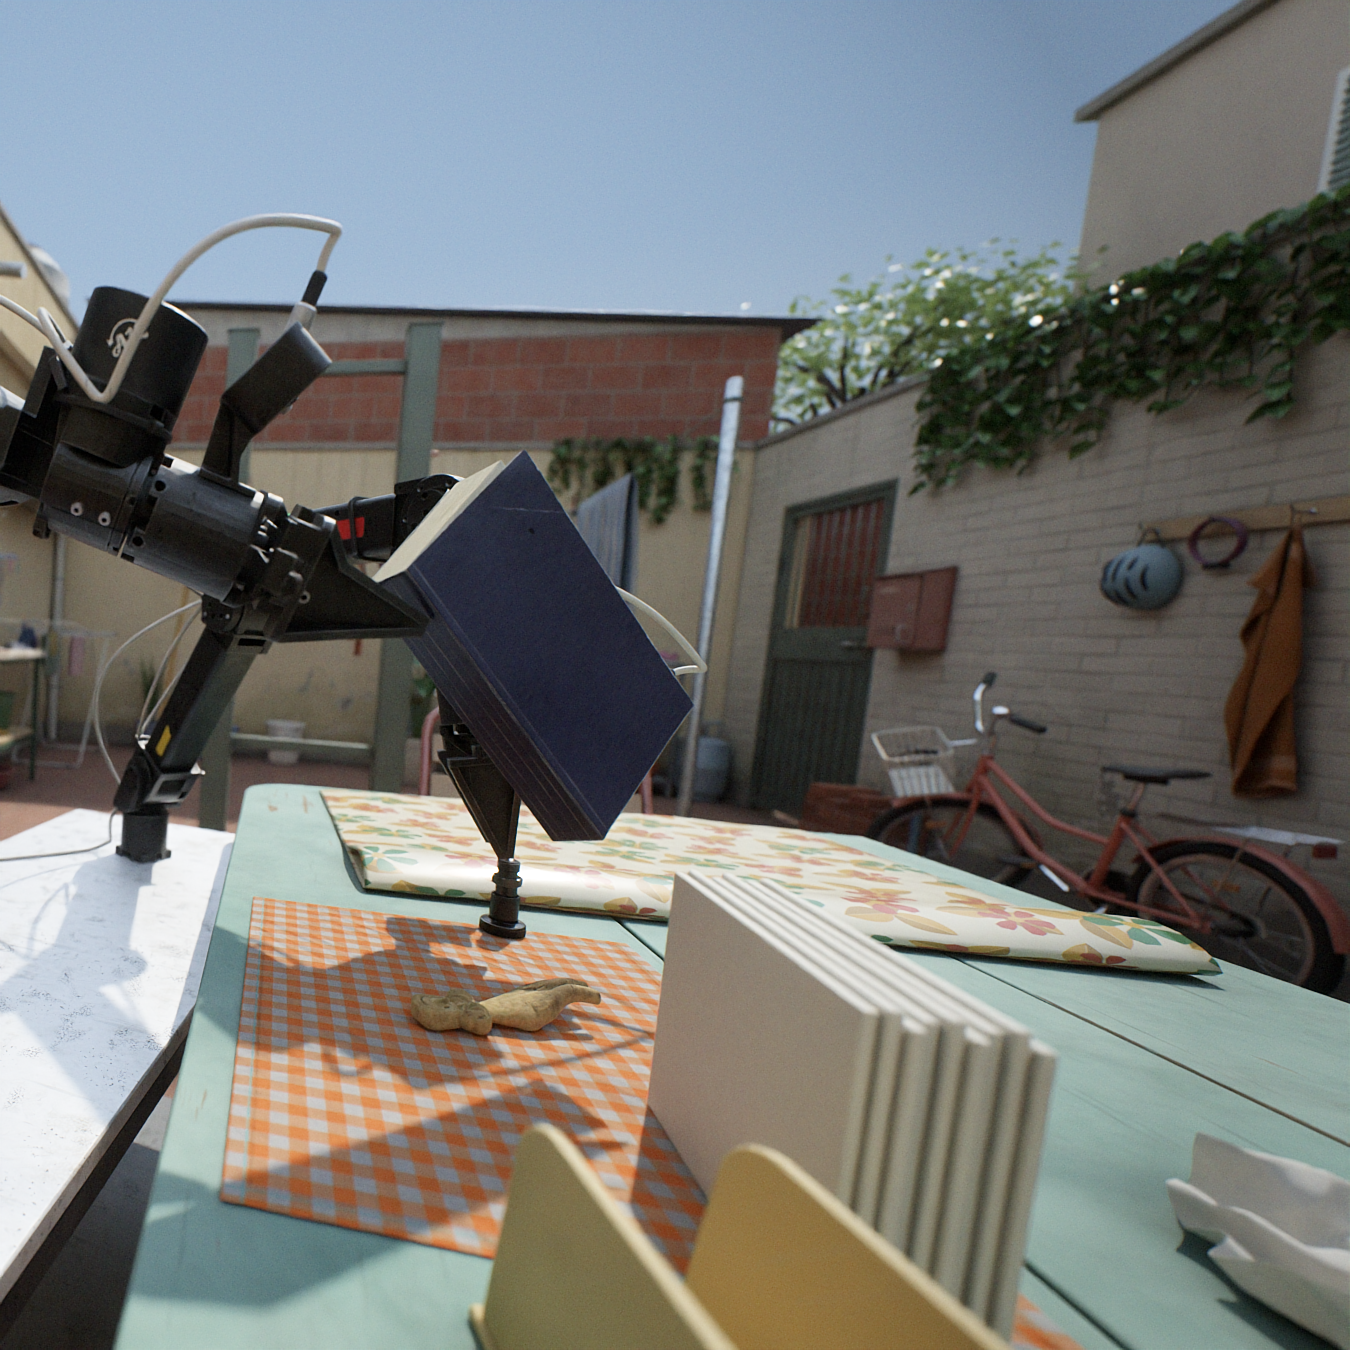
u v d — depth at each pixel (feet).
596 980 1.677
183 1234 0.916
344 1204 0.971
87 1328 2.324
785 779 15.714
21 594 18.807
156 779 3.042
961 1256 0.727
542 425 18.876
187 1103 1.172
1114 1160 1.142
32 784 15.375
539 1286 0.690
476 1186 1.016
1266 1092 1.357
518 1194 0.738
